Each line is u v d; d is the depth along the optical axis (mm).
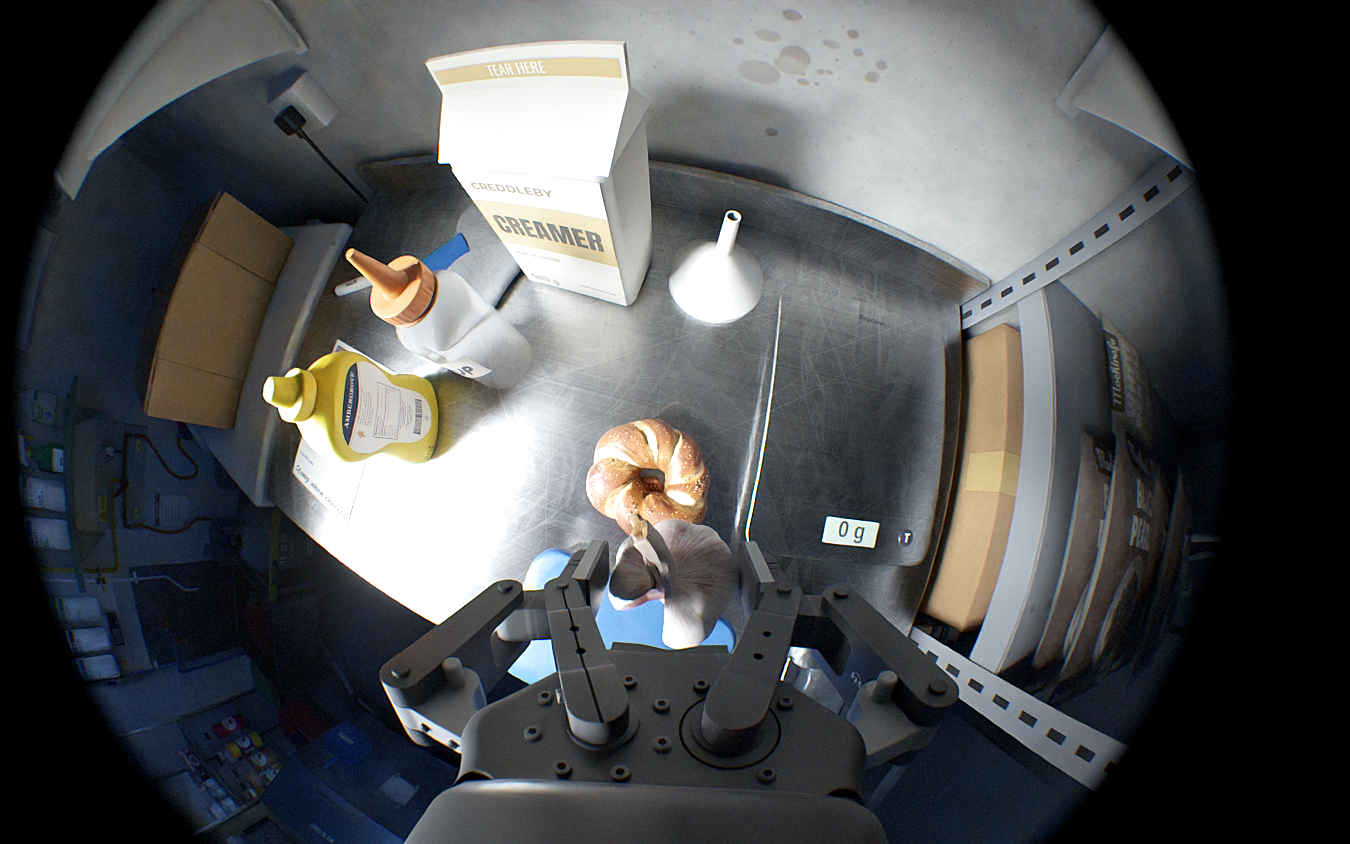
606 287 316
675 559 131
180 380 268
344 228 441
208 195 454
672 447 293
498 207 231
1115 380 129
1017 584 155
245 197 491
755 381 325
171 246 431
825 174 268
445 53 210
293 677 787
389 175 390
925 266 288
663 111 260
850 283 332
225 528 758
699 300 325
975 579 235
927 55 107
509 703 56
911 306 320
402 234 408
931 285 310
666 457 292
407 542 330
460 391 354
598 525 316
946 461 286
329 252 431
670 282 342
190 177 344
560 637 74
